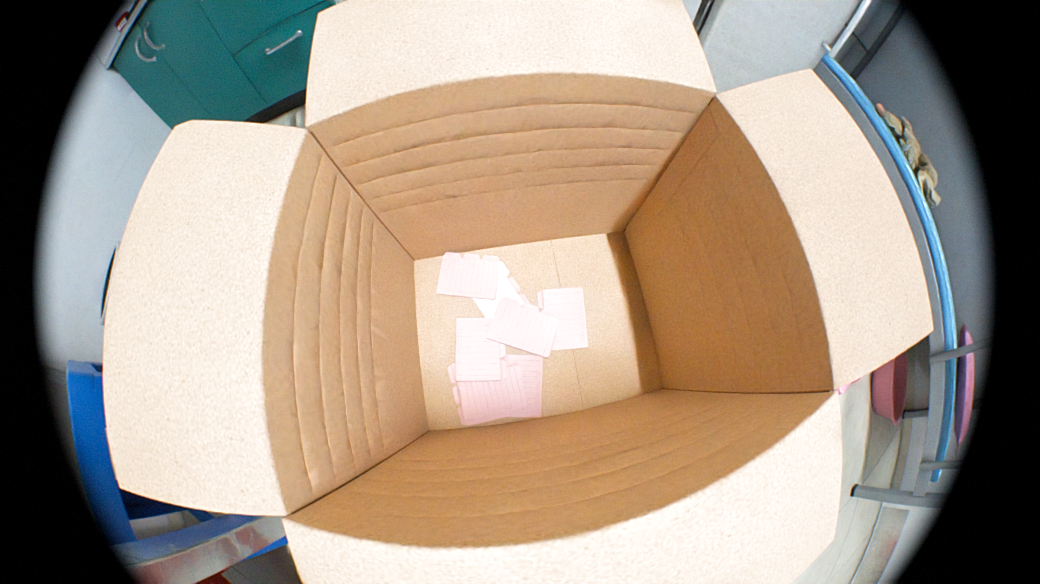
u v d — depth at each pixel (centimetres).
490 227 41.4
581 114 22.6
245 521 11.3
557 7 16.3
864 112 24.9
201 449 6.7
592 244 48.5
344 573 7.4
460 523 11.3
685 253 31.5
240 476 7.9
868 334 8.8
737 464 10.0
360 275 27.1
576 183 33.6
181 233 9.0
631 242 47.0
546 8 16.3
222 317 10.5
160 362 6.4
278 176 14.9
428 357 42.8
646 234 41.1
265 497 8.4
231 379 9.9
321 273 19.9
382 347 29.9
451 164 27.0
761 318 19.5
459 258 46.4
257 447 9.5
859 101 25.0
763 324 19.3
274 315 13.6
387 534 9.6
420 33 16.1
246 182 13.1
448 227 39.4
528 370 42.3
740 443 12.1
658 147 27.4
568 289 45.4
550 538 9.2
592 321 44.4
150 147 27.9
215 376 9.1
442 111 20.2
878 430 29.2
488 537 9.8
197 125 9.7
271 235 13.9
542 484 15.7
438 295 45.8
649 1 16.1
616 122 23.7
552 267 47.5
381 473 19.3
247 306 11.8
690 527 8.5
